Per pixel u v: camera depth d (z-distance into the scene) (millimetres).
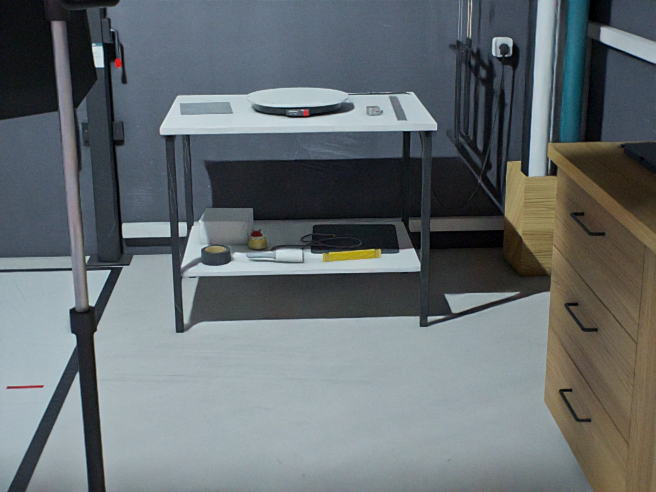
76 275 1829
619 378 2493
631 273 2391
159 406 3443
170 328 4087
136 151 4819
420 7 4681
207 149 4830
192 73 4724
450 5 4684
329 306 4300
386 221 4924
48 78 1970
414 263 4070
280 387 3572
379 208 4951
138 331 4061
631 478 2425
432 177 4917
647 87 4025
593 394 2707
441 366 3726
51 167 4824
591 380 2722
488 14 4703
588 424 2758
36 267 4805
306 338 3980
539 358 3787
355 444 3187
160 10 4636
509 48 4703
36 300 4387
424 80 4779
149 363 3772
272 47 4705
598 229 2633
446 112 4827
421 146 4870
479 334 4005
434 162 4896
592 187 2589
